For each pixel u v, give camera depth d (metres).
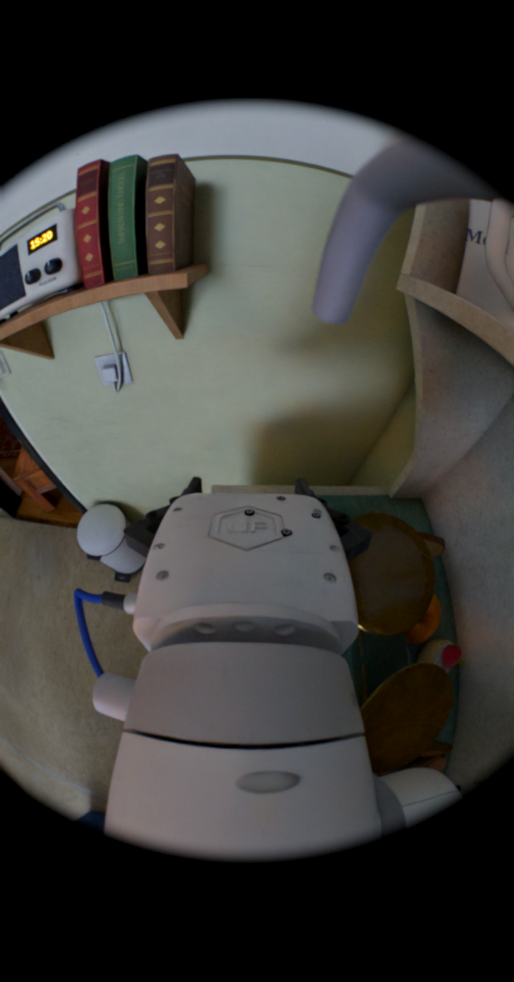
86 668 0.757
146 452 0.705
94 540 0.822
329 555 0.099
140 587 0.082
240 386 0.527
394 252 0.235
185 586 0.081
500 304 0.064
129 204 0.105
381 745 0.112
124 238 0.144
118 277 0.188
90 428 0.598
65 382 0.456
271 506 0.138
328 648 0.068
